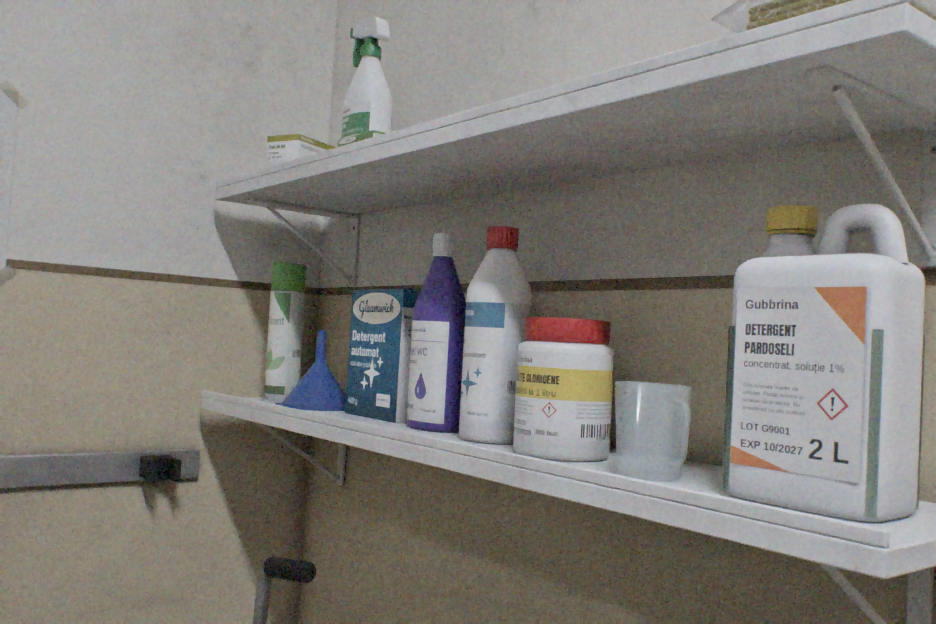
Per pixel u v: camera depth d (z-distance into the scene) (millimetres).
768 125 817
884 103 709
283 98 1620
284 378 1474
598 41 1124
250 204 1517
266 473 1602
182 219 1501
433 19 1425
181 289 1501
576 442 895
